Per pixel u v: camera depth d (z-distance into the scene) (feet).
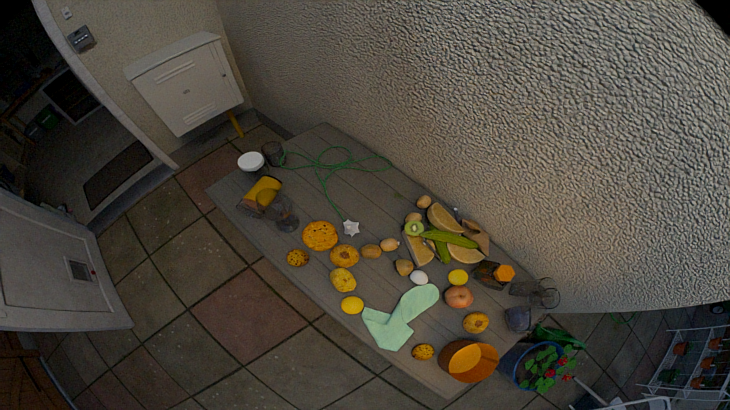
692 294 0.862
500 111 1.460
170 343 3.568
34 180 4.654
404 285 2.424
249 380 3.460
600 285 1.814
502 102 1.385
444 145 2.175
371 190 2.778
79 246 3.438
